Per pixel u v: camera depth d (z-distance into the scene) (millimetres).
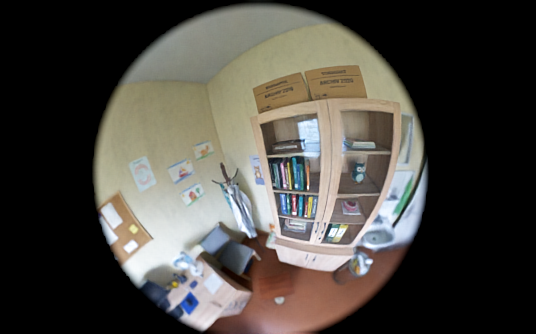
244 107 919
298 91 390
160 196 643
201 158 1092
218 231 1172
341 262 561
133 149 392
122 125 242
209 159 1199
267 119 495
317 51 336
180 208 827
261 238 1748
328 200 511
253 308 521
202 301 319
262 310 485
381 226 485
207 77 833
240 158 1271
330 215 542
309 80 333
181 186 863
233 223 1553
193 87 822
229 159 1389
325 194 508
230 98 937
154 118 529
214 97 1027
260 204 1491
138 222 380
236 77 774
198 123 1008
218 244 1109
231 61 679
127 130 303
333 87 289
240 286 780
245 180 1411
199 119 1011
